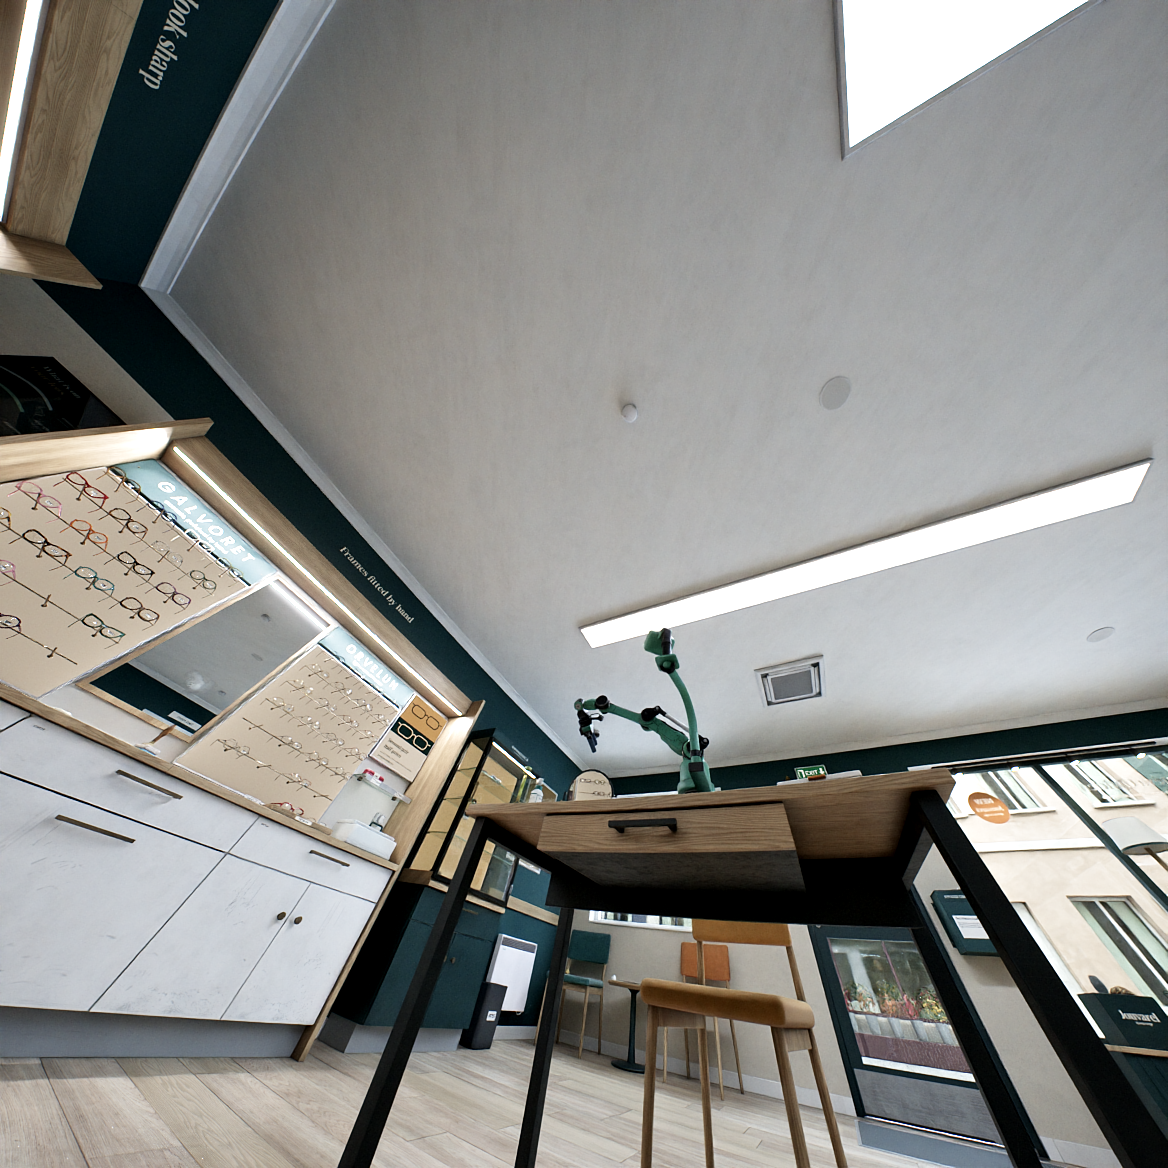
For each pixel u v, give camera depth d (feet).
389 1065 1.722
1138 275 4.152
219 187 4.772
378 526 8.670
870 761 11.422
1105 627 7.685
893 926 2.095
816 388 5.618
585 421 6.485
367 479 7.837
